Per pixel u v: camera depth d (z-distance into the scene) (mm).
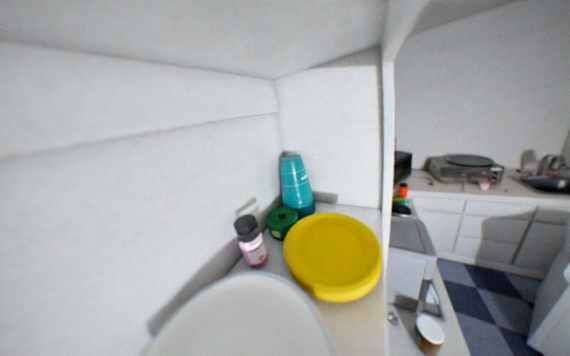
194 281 232
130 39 129
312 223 338
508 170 1448
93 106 133
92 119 133
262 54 230
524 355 856
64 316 122
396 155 1759
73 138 123
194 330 170
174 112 198
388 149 312
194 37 151
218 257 273
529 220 1121
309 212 404
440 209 1435
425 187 1509
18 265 105
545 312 803
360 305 196
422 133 1773
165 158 204
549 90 1167
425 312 693
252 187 359
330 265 239
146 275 179
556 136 1225
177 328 166
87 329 133
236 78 294
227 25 144
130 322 162
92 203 143
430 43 1467
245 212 338
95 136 134
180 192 221
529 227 1127
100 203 148
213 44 172
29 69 102
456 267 1451
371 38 237
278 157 457
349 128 355
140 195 178
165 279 197
